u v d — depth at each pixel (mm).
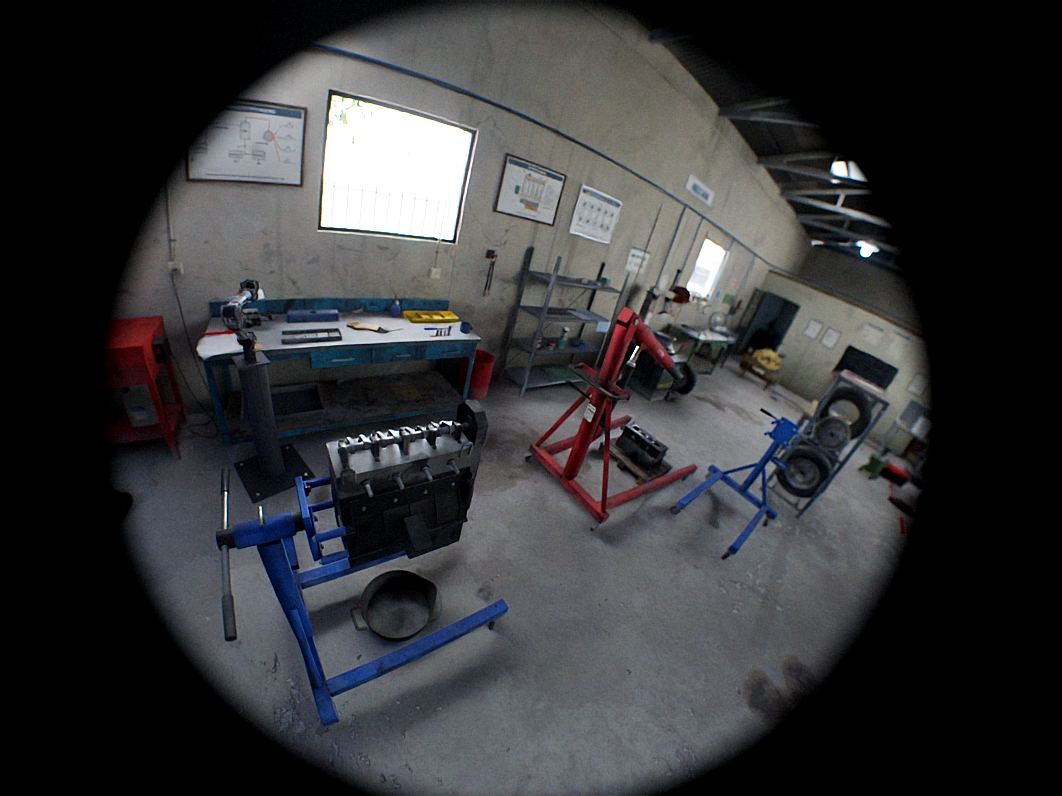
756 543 2574
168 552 1392
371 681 1253
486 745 1138
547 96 2510
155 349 1614
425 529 1029
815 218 6597
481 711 1256
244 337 1514
